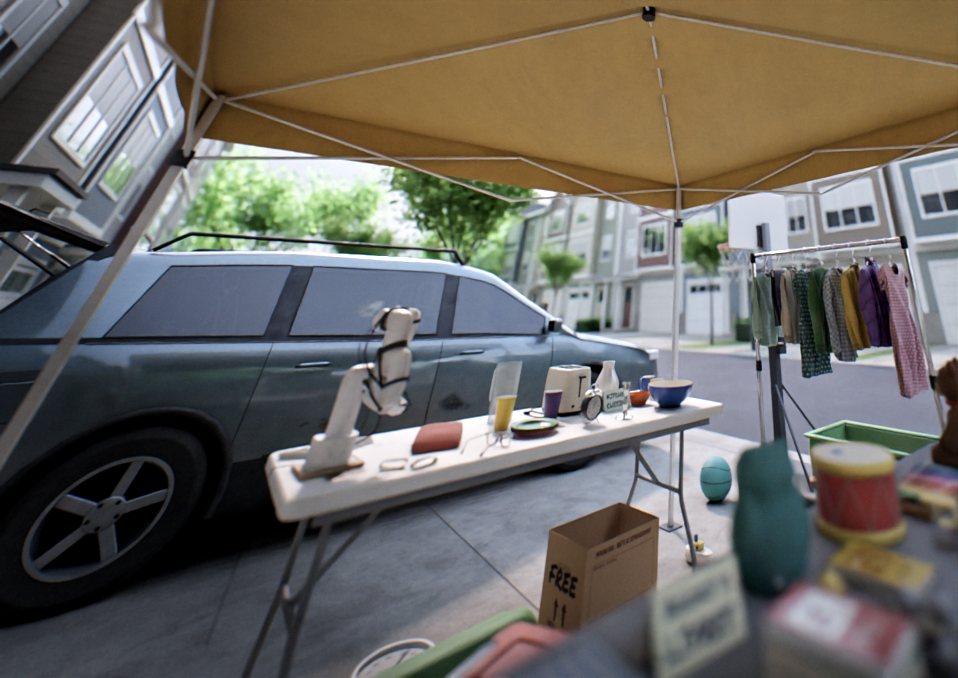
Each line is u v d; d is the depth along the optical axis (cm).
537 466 171.2
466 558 242.2
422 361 324.3
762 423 241.4
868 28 190.4
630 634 71.9
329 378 288.3
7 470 206.1
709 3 195.8
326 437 152.4
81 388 226.8
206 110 197.4
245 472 252.3
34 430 214.1
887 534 96.6
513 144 282.2
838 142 283.0
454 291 367.2
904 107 243.6
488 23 193.1
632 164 334.7
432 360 328.5
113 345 240.1
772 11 188.9
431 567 234.5
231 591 217.9
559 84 245.6
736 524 85.6
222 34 162.5
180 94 160.1
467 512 297.1
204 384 253.4
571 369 227.8
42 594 201.8
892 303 206.9
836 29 199.4
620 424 199.6
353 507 135.1
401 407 160.9
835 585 71.9
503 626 168.7
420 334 332.7
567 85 247.5
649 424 204.0
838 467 102.8
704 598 70.9
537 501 311.5
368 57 205.0
